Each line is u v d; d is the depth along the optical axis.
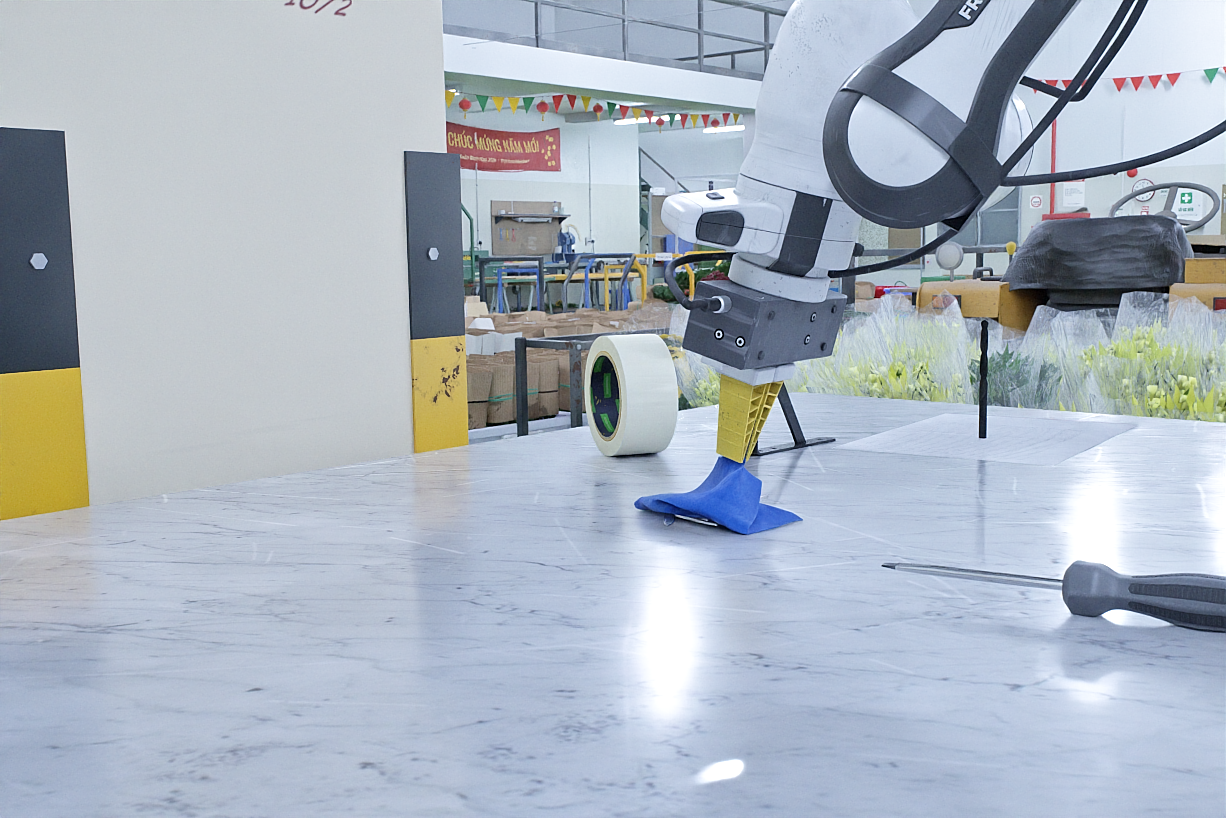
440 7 1.360
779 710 0.554
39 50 1.046
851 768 0.491
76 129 1.074
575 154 19.114
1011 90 0.728
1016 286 4.463
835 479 1.095
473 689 0.586
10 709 0.571
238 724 0.548
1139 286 4.266
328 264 1.274
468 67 12.781
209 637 0.673
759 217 0.858
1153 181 17.617
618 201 19.914
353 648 0.650
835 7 0.828
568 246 18.620
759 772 0.489
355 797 0.472
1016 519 0.925
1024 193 18.783
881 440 1.305
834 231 0.864
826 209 0.856
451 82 14.421
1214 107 17.029
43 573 0.815
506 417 4.430
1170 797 0.461
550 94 16.262
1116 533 0.876
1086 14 17.959
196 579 0.793
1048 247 4.430
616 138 19.781
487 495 1.049
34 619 0.712
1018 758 0.498
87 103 1.079
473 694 0.580
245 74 1.190
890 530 0.897
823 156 0.782
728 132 21.959
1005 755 0.501
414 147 1.347
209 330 1.180
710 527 0.916
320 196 1.262
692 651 0.636
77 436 1.088
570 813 0.456
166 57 1.130
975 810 0.453
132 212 1.116
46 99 1.053
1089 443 1.263
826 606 0.711
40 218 1.052
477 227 17.712
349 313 1.298
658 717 0.548
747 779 0.483
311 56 1.243
